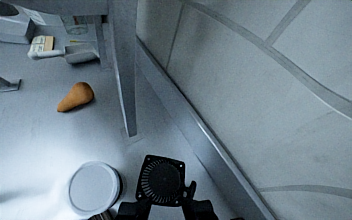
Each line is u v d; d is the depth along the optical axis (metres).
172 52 0.310
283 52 0.122
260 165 0.196
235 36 0.165
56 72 0.372
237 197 0.241
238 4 0.142
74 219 0.182
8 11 0.132
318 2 0.090
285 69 0.127
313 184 0.131
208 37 0.205
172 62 0.326
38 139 0.239
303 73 0.112
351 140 0.099
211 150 0.272
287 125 0.143
